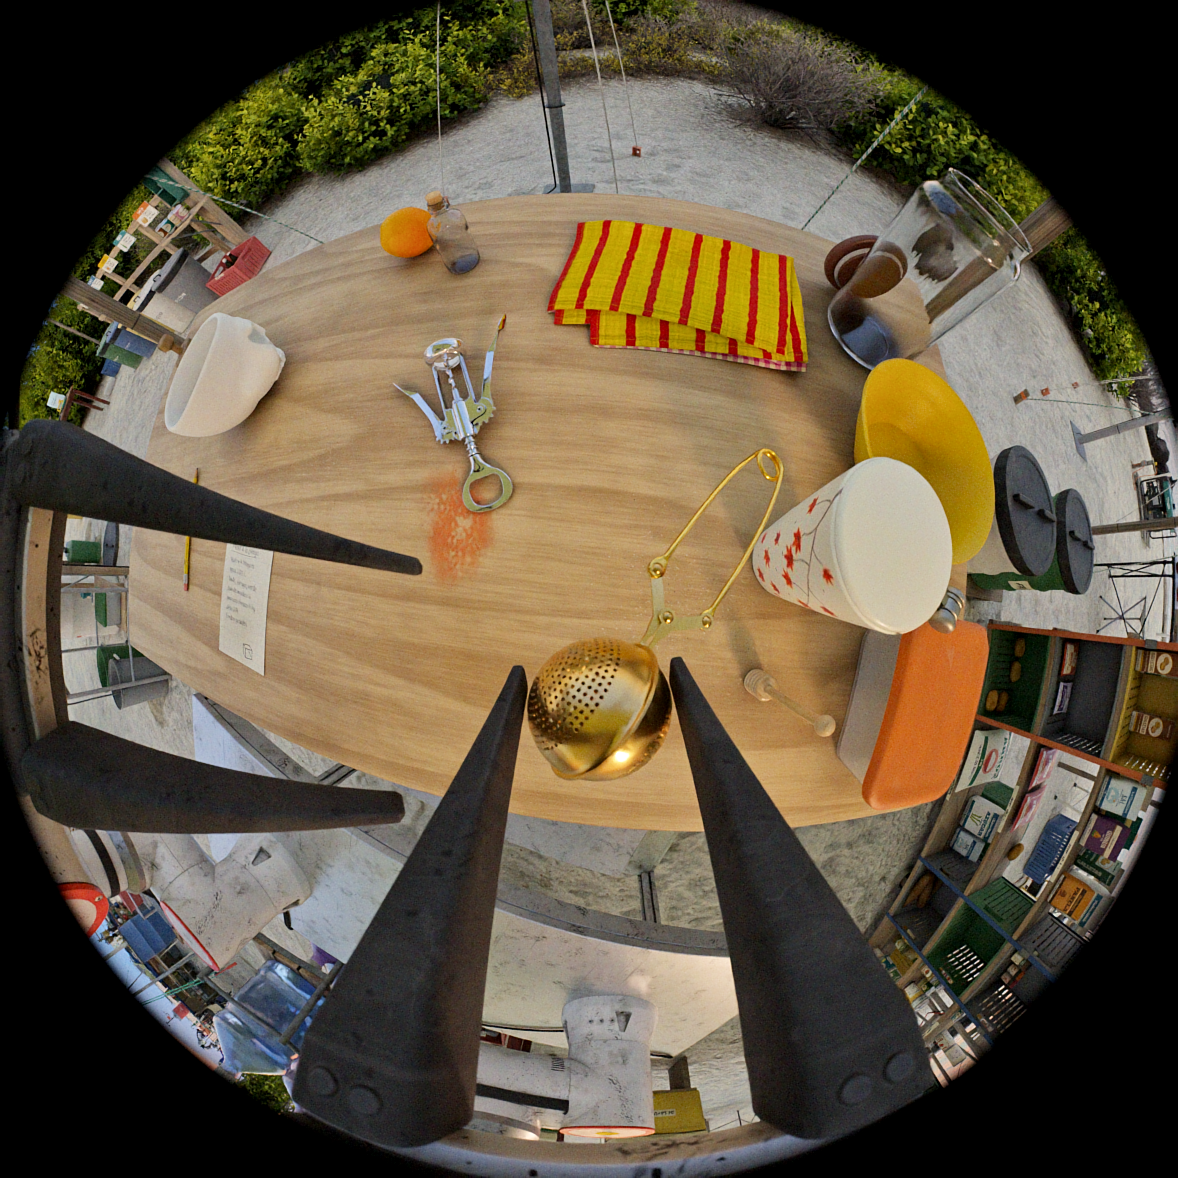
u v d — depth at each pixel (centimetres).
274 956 45.9
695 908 105.1
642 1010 28.4
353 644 28.6
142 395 121.8
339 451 28.5
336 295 28.6
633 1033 24.6
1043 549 42.9
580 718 8.6
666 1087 107.5
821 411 26.3
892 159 69.0
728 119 97.1
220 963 12.4
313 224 111.3
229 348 20.0
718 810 5.8
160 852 16.0
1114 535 84.0
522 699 10.2
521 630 27.8
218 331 17.9
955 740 18.9
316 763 111.7
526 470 27.6
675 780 27.4
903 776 19.2
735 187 99.7
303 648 28.9
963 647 18.8
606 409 27.3
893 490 12.9
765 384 26.6
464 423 26.1
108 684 83.8
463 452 27.9
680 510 27.1
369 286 28.3
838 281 23.7
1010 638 85.8
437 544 28.1
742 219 26.1
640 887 85.9
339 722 28.8
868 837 101.3
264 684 29.3
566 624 27.6
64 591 47.1
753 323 24.6
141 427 120.8
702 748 7.2
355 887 32.1
